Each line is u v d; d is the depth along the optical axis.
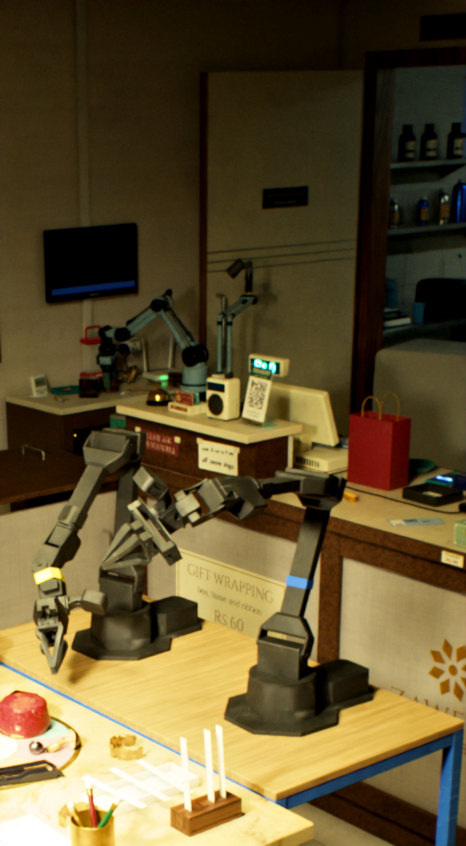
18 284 5.945
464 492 4.122
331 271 6.682
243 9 6.250
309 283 6.632
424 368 6.646
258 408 4.159
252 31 6.311
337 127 6.465
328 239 6.619
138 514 2.361
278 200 6.399
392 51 6.400
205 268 6.295
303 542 2.617
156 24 6.005
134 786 2.402
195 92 6.217
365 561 3.890
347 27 6.579
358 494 4.141
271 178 6.349
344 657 4.066
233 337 6.485
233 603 4.402
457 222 7.868
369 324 6.911
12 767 2.459
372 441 4.168
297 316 6.650
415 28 6.282
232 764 2.469
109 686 2.812
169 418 4.336
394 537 3.756
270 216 6.405
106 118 5.982
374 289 6.867
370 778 4.094
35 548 4.541
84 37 5.796
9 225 5.844
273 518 4.144
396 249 7.880
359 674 2.696
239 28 6.265
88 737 2.601
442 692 3.798
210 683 2.814
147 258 6.303
